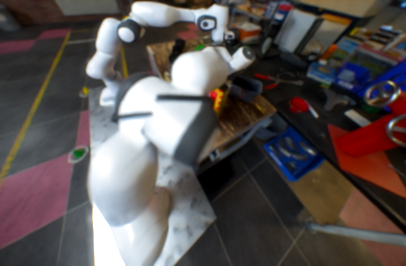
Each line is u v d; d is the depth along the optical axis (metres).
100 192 0.162
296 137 1.349
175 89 0.225
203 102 0.215
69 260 0.799
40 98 1.627
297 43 1.454
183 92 0.223
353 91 1.098
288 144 1.266
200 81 0.230
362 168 0.636
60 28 3.100
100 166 0.166
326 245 0.941
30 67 2.022
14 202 0.956
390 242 0.604
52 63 2.139
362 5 3.257
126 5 3.806
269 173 1.248
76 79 1.924
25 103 1.558
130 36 0.586
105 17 3.749
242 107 0.853
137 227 0.278
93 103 0.925
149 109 0.195
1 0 2.714
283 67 1.292
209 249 0.879
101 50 0.671
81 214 0.943
